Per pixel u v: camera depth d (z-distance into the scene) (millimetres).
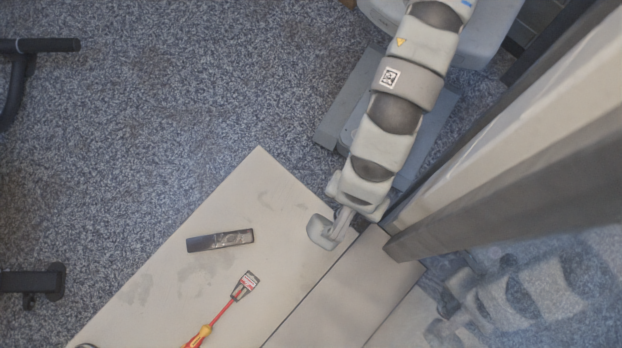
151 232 2125
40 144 2208
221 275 1185
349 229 1208
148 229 2128
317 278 1183
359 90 2119
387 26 1234
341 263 1137
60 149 2203
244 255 1195
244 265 1190
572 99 320
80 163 2189
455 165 613
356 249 1143
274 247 1199
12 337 2033
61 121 2231
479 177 527
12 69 2203
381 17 1217
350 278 1129
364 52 2156
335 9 2347
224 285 1180
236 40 2313
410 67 634
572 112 330
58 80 2272
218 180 2173
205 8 2349
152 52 2301
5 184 2170
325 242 851
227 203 1221
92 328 1159
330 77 2274
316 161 2191
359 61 2148
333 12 2344
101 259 2101
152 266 1189
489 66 2286
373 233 1151
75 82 2270
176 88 2263
